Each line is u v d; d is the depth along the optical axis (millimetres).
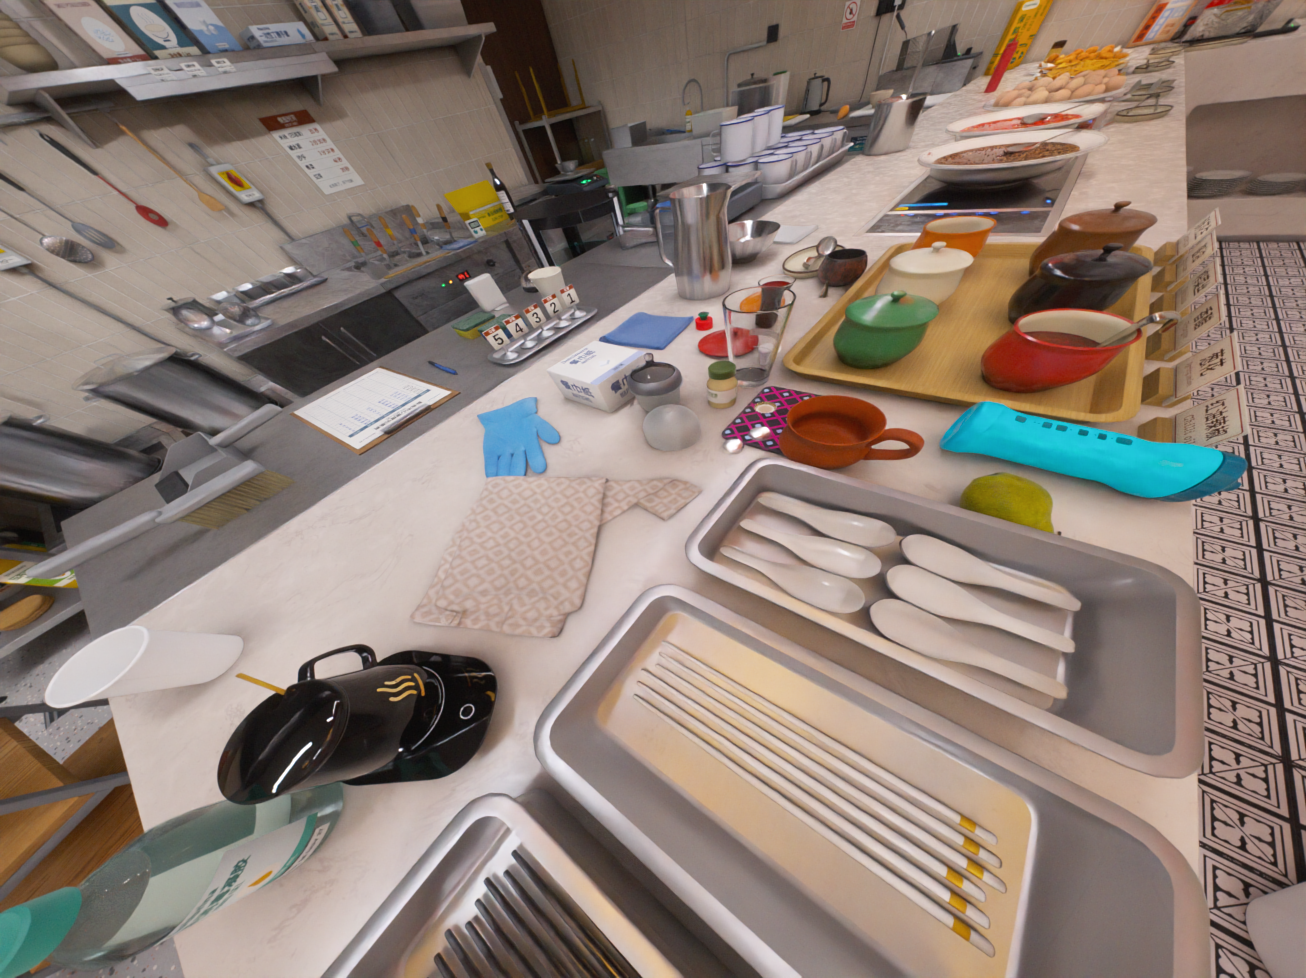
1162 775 172
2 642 1259
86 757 899
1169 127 975
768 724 250
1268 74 1565
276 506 508
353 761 215
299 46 1335
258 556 448
